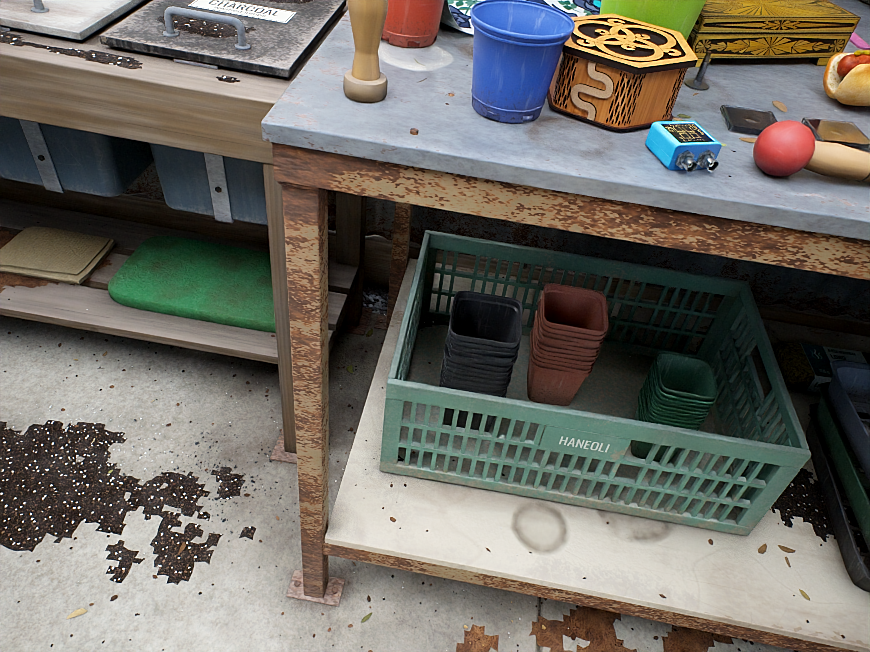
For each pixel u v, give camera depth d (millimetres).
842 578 1054
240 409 1425
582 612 1175
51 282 1376
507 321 1091
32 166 1086
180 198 1084
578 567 1017
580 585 996
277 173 599
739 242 576
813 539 1100
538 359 1162
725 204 549
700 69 705
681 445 961
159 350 1526
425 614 1143
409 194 592
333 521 1030
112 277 1407
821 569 1062
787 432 993
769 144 560
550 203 578
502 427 1192
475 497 1089
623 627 1164
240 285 1388
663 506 1105
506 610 1163
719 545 1072
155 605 1111
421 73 671
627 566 1027
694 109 673
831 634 986
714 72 754
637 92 595
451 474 1081
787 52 778
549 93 656
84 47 913
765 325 1500
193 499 1258
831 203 556
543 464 1034
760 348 1120
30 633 1063
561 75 617
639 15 675
